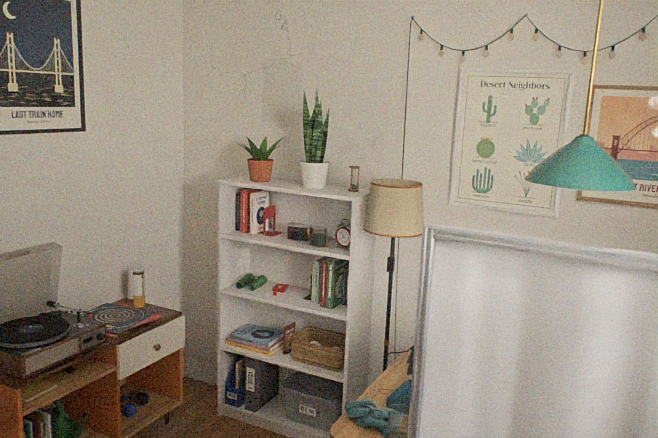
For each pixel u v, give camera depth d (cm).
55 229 284.9
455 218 290.4
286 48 317.0
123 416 304.0
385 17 290.1
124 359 276.8
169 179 351.4
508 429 117.1
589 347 106.2
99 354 279.4
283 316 343.8
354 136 307.5
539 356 111.1
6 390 232.8
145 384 331.6
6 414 235.3
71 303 298.9
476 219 285.8
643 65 244.6
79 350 255.3
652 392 103.2
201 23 338.8
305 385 323.7
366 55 297.5
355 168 293.4
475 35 272.5
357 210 283.6
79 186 294.2
